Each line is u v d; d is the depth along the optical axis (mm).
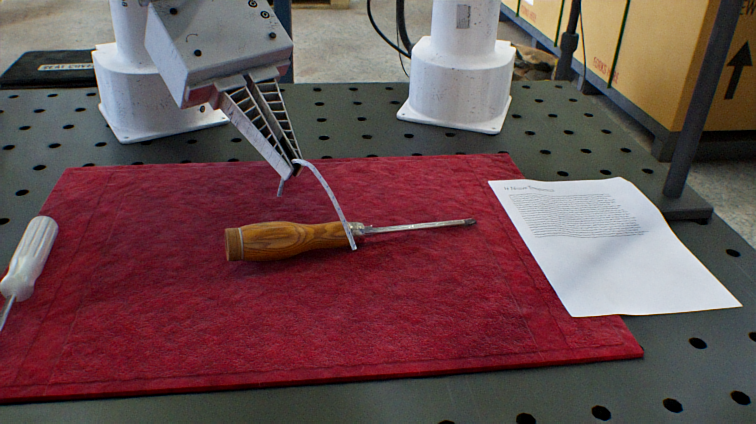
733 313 472
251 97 529
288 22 1558
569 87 893
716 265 526
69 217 546
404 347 423
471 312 457
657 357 429
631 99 2452
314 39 3468
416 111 772
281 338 427
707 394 400
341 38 3502
